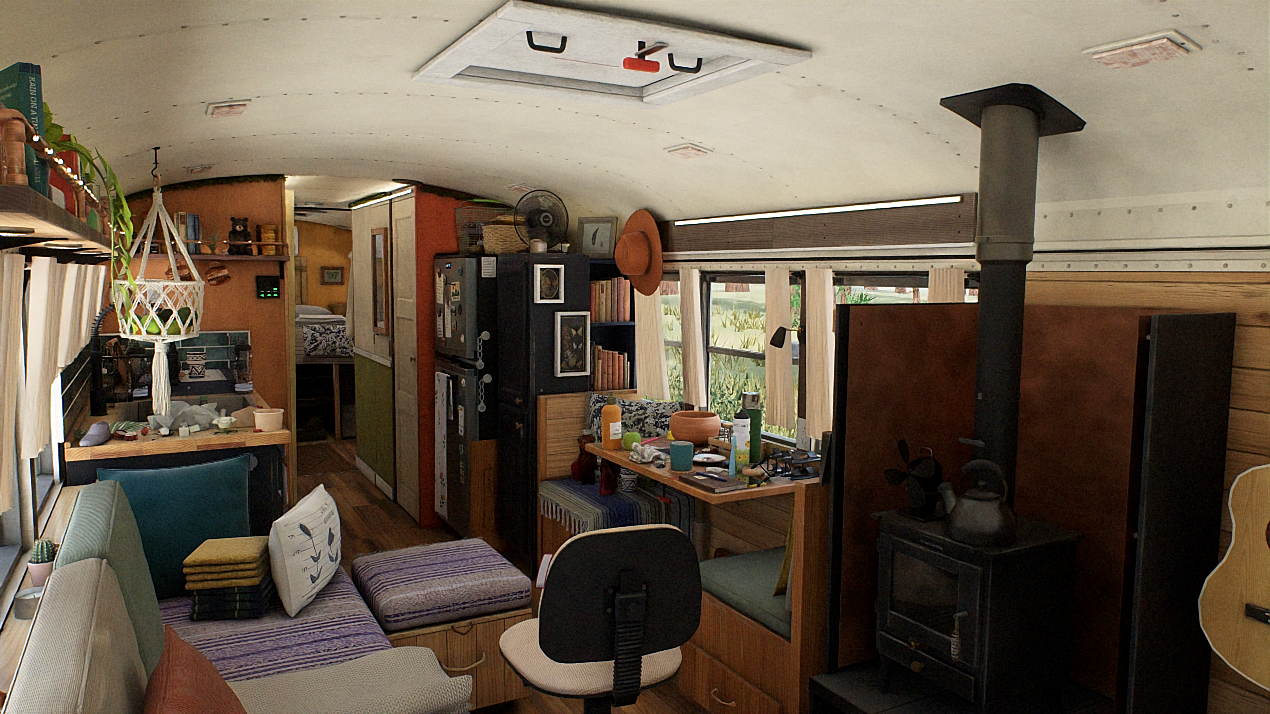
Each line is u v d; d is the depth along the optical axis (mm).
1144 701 1826
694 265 3755
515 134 3037
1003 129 1960
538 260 3924
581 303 4049
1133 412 1790
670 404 3890
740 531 3527
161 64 1622
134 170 3147
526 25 1596
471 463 4321
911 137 2322
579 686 2005
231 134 2777
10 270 1351
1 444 1358
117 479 2596
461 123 2860
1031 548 1898
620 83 2230
